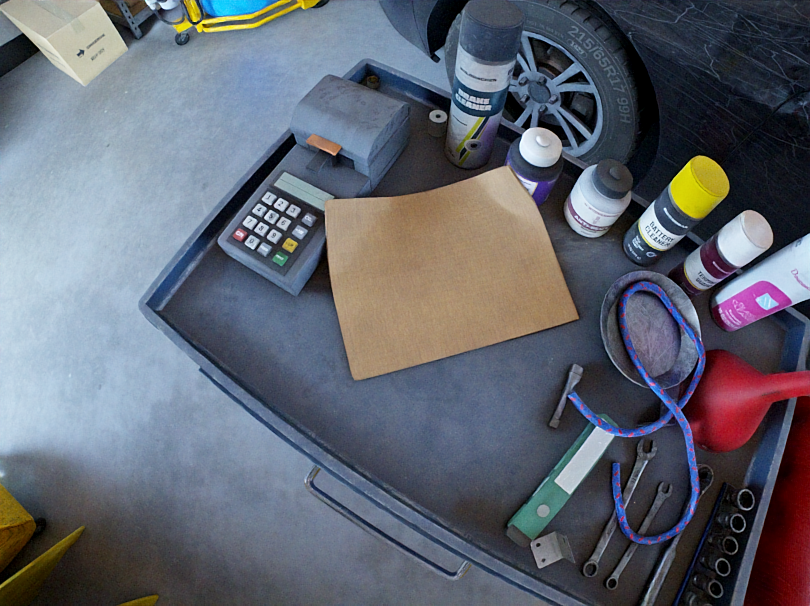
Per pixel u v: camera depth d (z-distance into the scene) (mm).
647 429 418
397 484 443
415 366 489
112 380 1269
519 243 535
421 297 513
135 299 1371
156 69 1801
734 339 493
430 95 609
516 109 1442
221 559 1081
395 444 459
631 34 796
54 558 970
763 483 401
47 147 1654
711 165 378
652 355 473
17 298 1374
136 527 1100
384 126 488
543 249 530
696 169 375
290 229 504
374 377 485
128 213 1496
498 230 542
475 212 551
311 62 1757
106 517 1105
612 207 476
